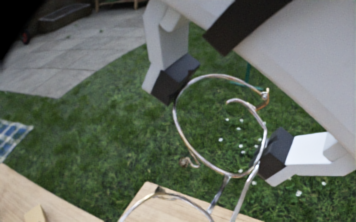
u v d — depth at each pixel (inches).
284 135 4.53
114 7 152.55
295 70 2.59
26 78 68.43
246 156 54.02
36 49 91.73
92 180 43.80
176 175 47.63
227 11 2.13
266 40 2.39
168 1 2.22
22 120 50.75
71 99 60.00
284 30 2.26
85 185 42.78
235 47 2.57
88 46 88.74
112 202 41.76
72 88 63.96
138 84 67.51
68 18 121.06
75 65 75.04
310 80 2.63
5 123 50.02
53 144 47.88
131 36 96.90
